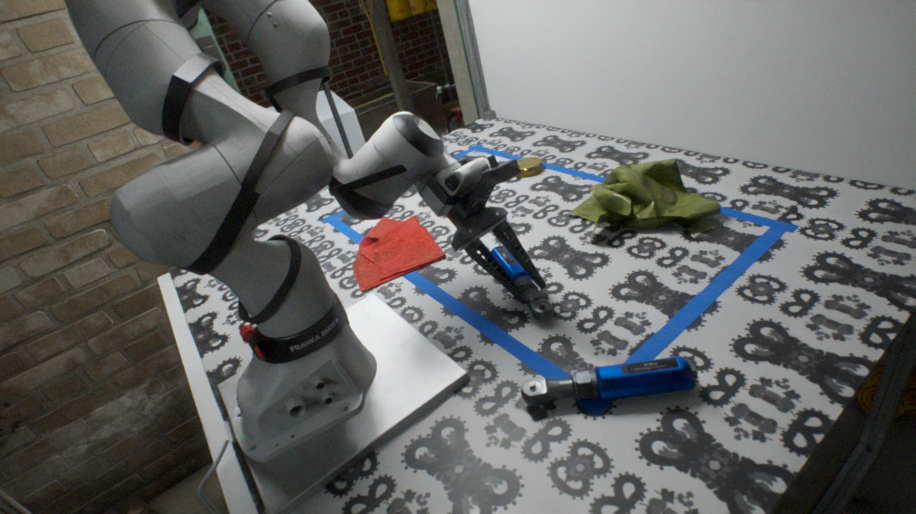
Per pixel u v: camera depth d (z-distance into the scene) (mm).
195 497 1679
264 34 657
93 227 1353
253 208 545
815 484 1283
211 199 511
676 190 1010
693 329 694
